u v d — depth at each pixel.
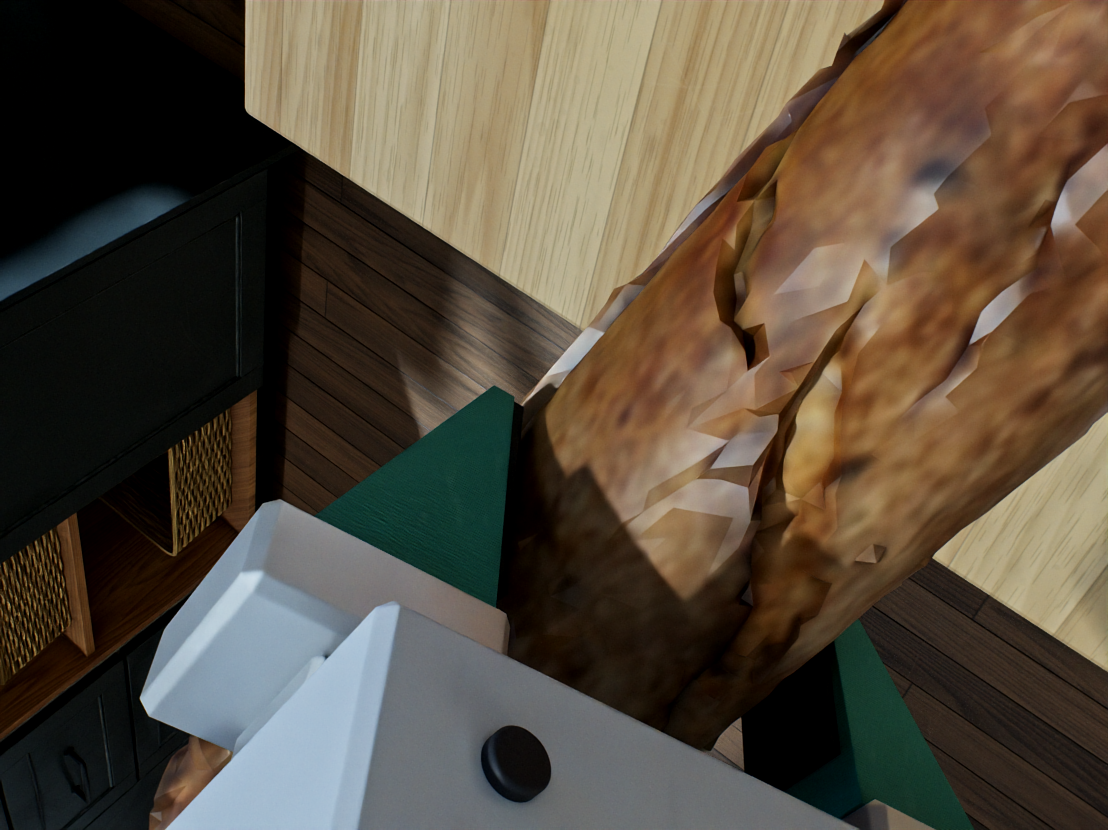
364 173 0.597
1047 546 0.471
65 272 1.672
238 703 0.132
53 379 1.772
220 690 0.131
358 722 0.102
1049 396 0.137
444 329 2.020
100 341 1.810
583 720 0.115
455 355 2.036
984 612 1.648
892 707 0.175
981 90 0.130
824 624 0.154
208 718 0.134
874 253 0.136
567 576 0.157
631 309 0.160
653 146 0.488
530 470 0.164
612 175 0.507
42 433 1.814
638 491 0.150
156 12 2.055
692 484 0.147
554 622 0.159
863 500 0.143
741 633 0.156
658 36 0.462
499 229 0.561
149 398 1.977
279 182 2.075
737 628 0.154
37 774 2.310
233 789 0.122
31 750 2.243
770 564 0.150
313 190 2.042
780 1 0.426
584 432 0.157
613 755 0.114
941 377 0.138
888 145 0.135
